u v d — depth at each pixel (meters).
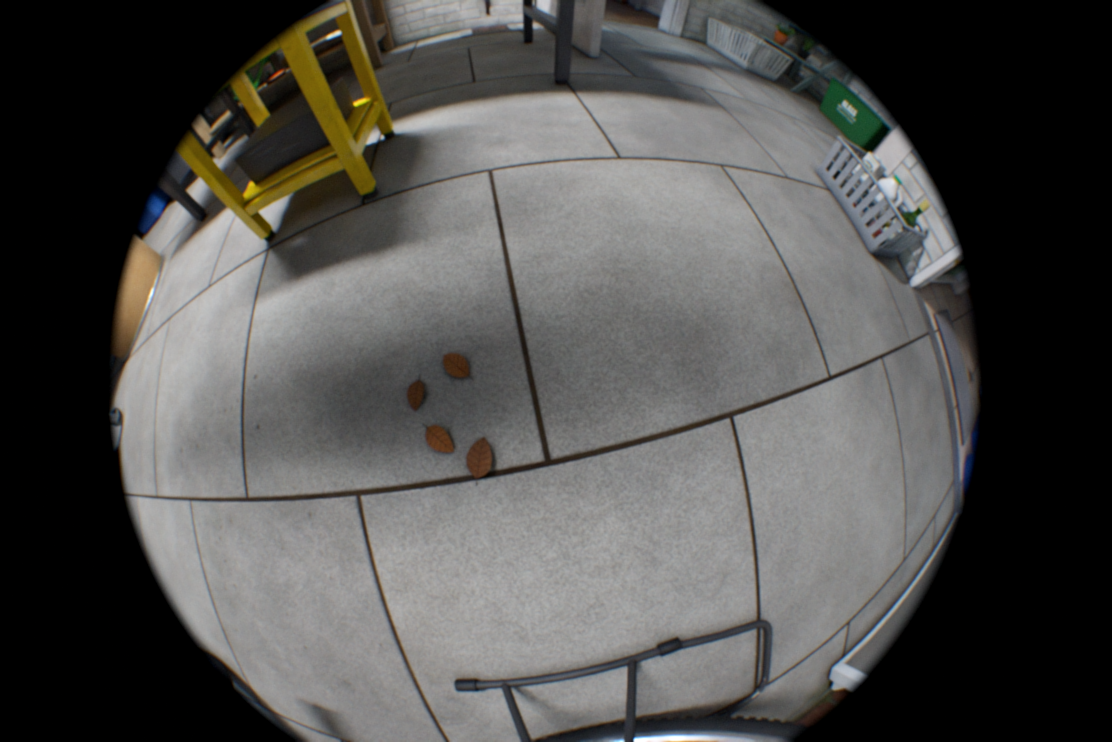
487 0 0.805
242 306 0.488
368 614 0.351
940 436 0.419
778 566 0.373
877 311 0.515
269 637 0.305
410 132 0.624
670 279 0.500
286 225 0.546
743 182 0.592
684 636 0.349
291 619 0.328
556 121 0.626
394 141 0.615
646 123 0.641
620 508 0.406
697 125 0.660
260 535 0.368
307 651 0.311
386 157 0.595
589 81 0.715
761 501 0.405
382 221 0.532
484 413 0.438
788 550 0.380
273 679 0.267
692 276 0.503
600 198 0.546
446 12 0.841
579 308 0.481
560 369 0.456
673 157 0.599
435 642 0.345
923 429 0.428
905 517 0.370
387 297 0.485
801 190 0.615
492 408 0.440
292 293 0.492
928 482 0.385
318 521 0.387
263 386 0.441
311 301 0.485
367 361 0.456
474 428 0.432
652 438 0.433
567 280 0.494
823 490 0.404
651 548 0.391
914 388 0.460
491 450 0.425
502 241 0.516
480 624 0.358
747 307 0.491
